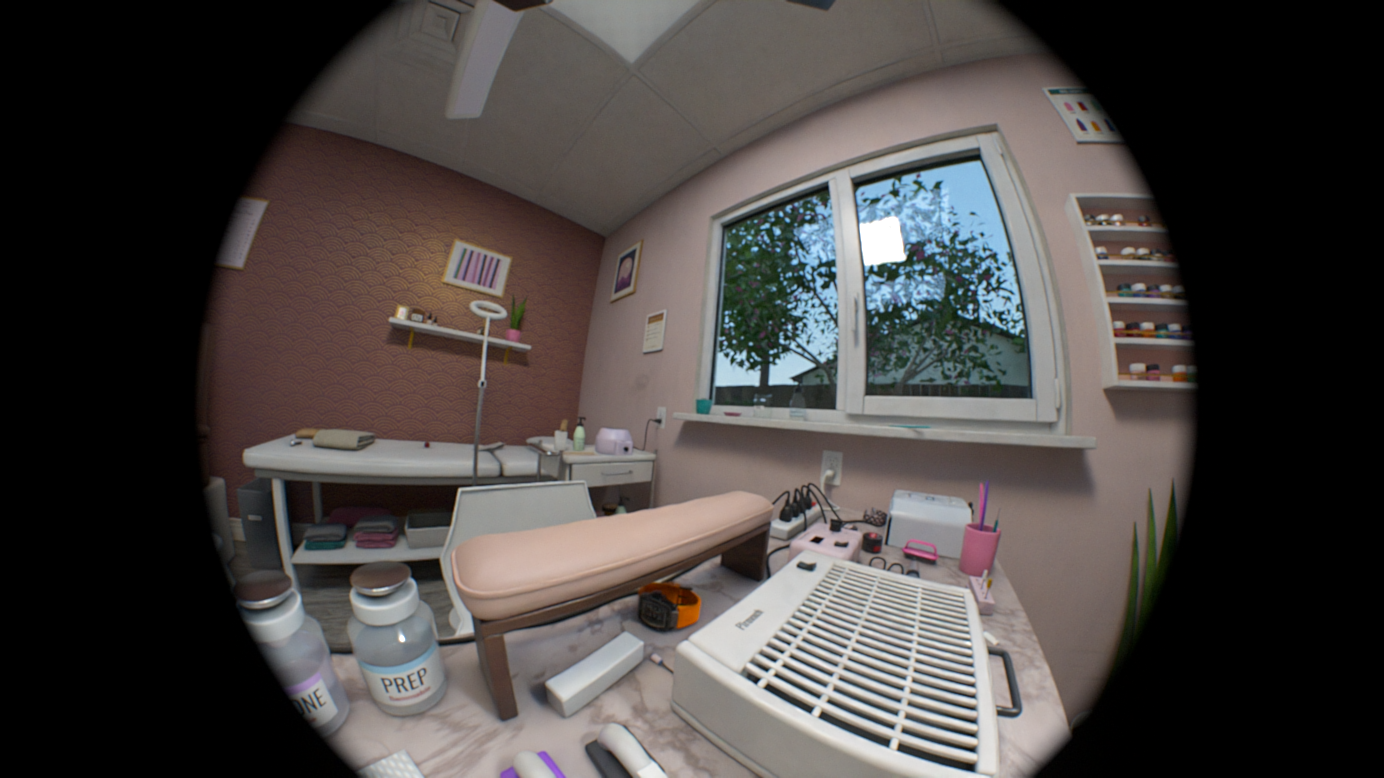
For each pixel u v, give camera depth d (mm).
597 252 2296
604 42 726
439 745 85
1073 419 430
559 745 120
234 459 489
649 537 245
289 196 580
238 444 518
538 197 1766
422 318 1304
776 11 569
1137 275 262
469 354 1617
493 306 1309
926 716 94
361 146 837
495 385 1759
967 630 160
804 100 967
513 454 1479
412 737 79
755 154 1255
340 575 762
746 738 124
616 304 2011
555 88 931
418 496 1367
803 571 299
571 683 163
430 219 1312
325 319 926
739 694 135
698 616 295
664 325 1569
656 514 293
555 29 627
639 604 287
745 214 1330
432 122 931
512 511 605
